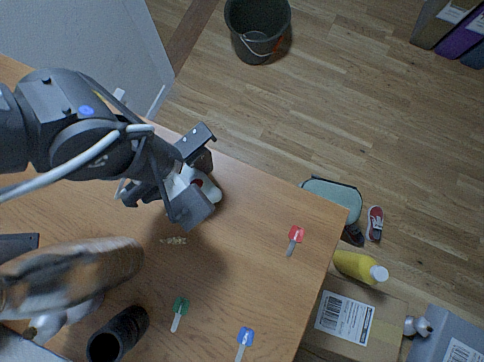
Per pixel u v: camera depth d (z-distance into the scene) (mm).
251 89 1338
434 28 1257
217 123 1303
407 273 737
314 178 938
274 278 390
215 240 399
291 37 1395
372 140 1292
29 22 586
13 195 110
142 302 382
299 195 413
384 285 731
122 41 886
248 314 380
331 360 695
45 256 215
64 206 407
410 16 1422
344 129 1301
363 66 1365
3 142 139
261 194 413
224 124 1303
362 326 627
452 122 1311
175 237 396
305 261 394
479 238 1207
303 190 414
